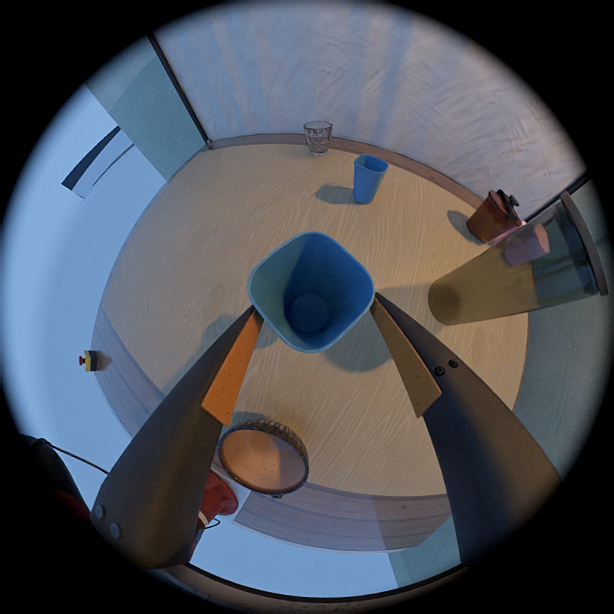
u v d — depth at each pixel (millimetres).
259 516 178
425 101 150
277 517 177
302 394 246
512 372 191
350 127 345
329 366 253
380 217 304
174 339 286
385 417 224
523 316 213
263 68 161
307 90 239
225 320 284
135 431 240
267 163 379
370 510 167
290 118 365
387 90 170
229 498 174
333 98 253
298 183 344
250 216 331
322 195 328
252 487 149
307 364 257
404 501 161
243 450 206
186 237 342
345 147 380
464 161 245
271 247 307
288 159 376
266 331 273
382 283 274
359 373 246
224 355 60
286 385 252
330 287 145
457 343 235
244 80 205
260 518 176
